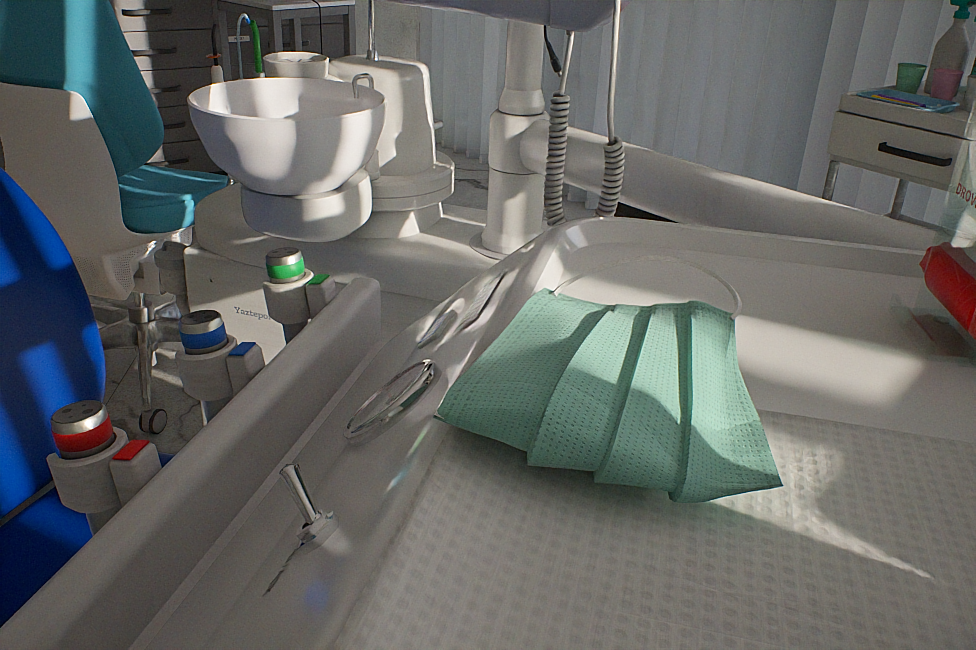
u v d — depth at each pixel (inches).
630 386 10.56
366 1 180.33
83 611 10.76
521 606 8.82
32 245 49.67
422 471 10.17
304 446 15.93
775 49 118.67
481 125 173.79
